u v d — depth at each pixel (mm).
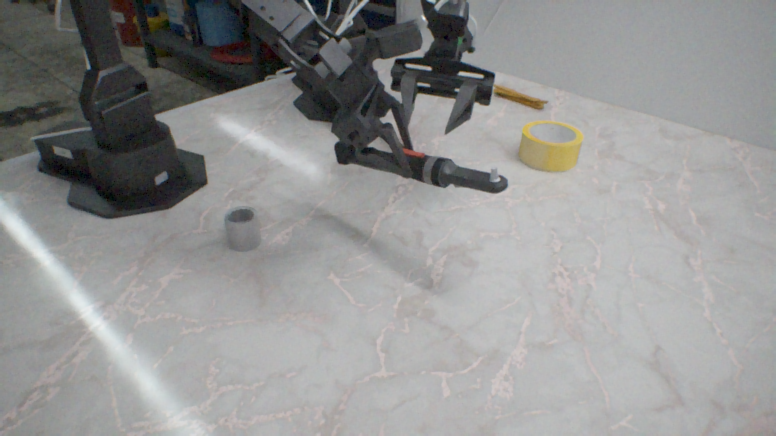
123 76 753
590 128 1042
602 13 1082
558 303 630
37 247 705
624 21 1059
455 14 692
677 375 544
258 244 712
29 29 4317
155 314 606
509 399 517
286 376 537
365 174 879
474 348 571
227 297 631
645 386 532
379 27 2062
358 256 699
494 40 1280
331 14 1005
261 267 678
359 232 743
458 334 587
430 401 514
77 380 529
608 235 746
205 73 3511
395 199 816
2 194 813
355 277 664
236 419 495
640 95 1097
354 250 709
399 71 758
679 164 923
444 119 1068
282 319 602
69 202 785
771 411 510
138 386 524
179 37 3434
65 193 817
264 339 577
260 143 968
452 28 720
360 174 879
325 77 573
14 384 524
